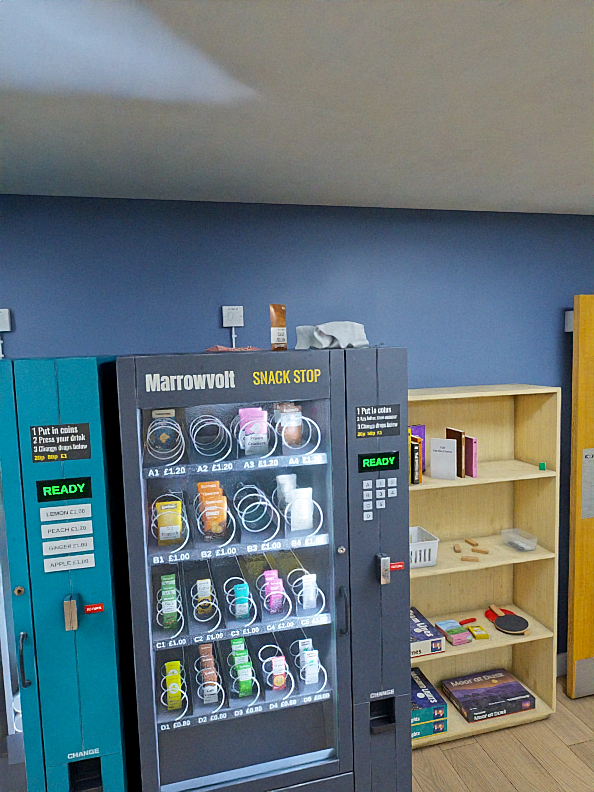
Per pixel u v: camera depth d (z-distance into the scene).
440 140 1.682
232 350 2.213
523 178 2.106
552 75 1.288
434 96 1.379
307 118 1.489
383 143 1.693
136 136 1.578
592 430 2.636
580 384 2.596
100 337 2.233
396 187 2.176
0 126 1.481
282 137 1.619
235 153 1.741
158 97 1.339
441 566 2.392
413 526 2.647
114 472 1.832
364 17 1.037
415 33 1.095
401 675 1.794
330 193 2.233
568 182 2.179
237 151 1.723
